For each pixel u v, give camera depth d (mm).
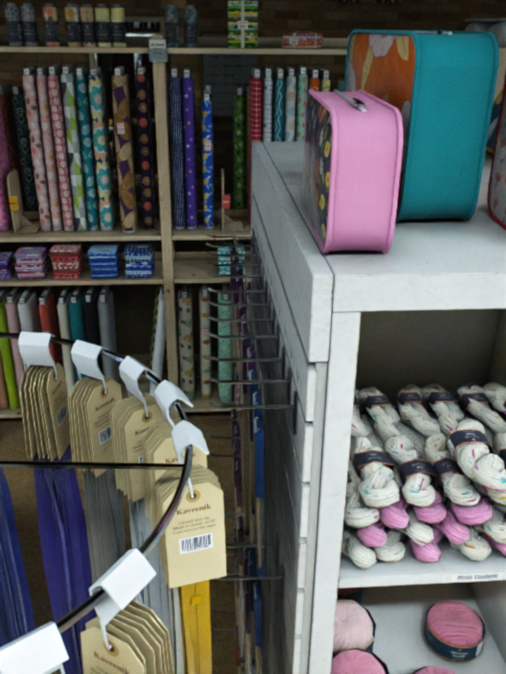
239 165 3104
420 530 777
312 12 5441
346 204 629
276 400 963
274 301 955
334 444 698
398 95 738
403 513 769
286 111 2783
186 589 696
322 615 801
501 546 798
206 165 2855
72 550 969
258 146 1265
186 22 2552
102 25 2525
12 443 3232
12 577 1005
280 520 945
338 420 686
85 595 1022
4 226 2901
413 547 798
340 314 635
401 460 809
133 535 897
